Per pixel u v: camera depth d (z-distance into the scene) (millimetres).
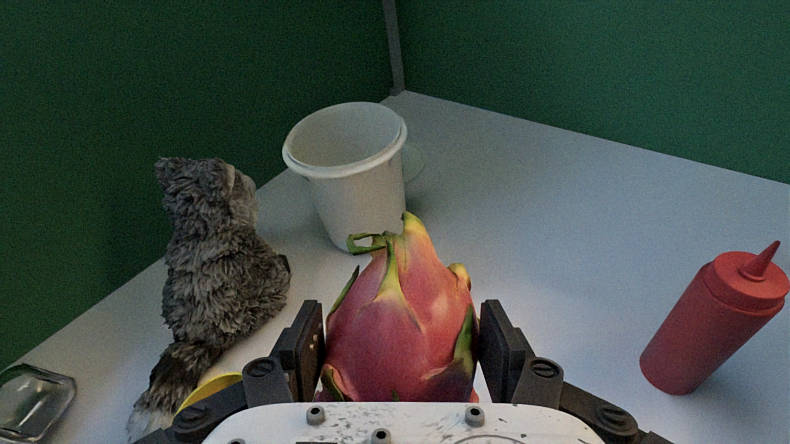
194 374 439
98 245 549
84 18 446
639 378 397
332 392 151
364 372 146
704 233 513
